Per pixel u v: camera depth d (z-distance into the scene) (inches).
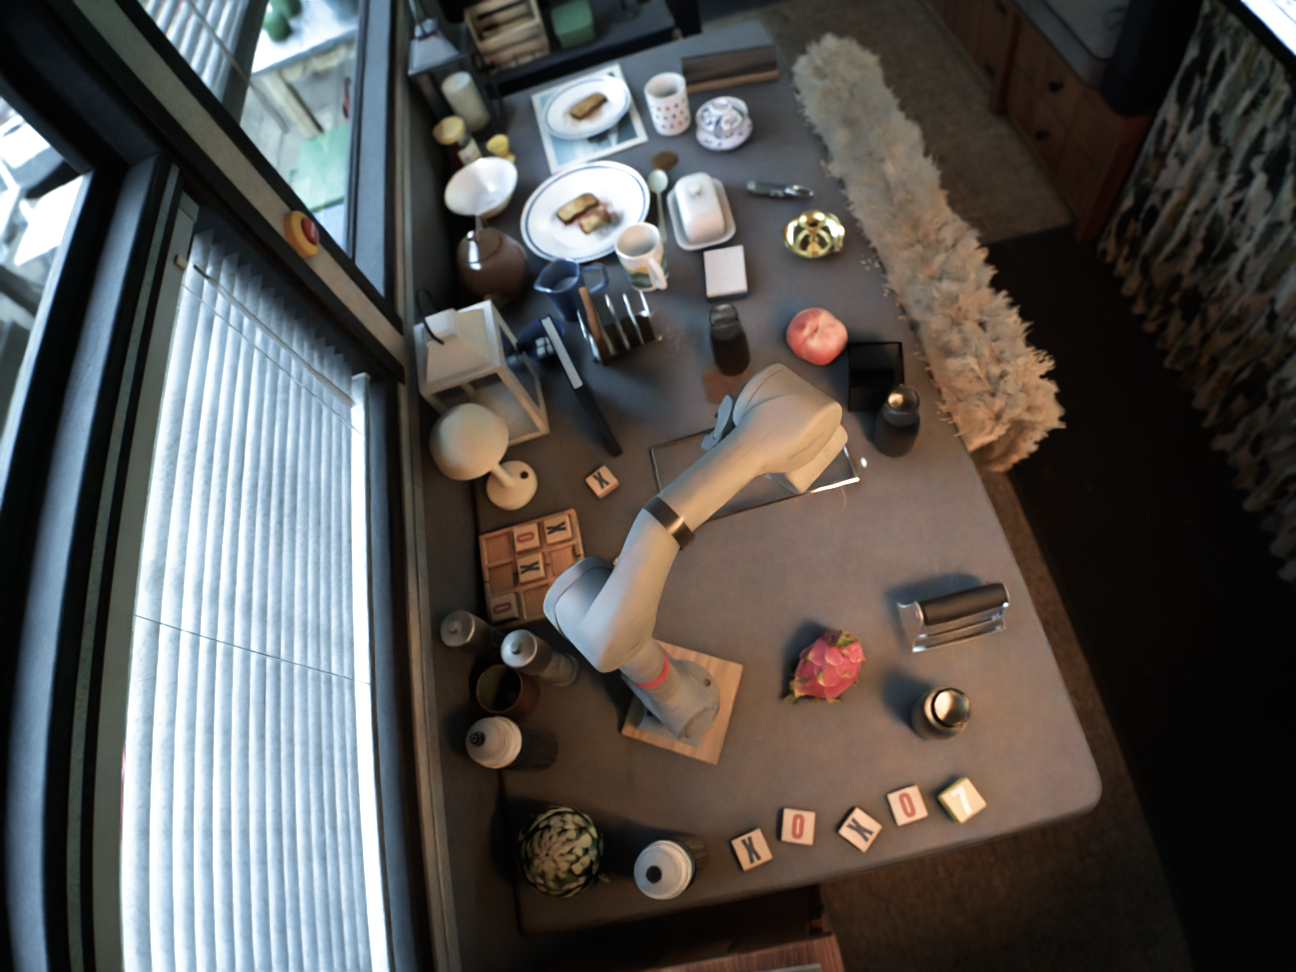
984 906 55.56
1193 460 66.06
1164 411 68.63
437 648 36.47
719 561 41.55
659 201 53.62
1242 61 47.04
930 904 56.53
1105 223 75.92
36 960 12.90
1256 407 57.62
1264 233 51.09
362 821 28.39
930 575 38.72
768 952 28.12
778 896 46.62
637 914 35.02
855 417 43.44
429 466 41.65
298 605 27.89
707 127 53.36
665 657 28.76
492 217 56.68
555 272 49.44
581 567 21.90
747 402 22.53
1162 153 61.38
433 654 35.86
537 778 38.70
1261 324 54.56
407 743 31.27
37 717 15.41
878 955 55.78
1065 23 63.50
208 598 23.07
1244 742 55.52
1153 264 68.81
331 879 24.78
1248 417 59.20
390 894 28.25
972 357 40.38
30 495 18.18
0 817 14.53
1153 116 62.18
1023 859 56.34
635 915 35.08
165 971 16.71
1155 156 61.81
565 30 71.02
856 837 33.79
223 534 24.11
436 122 58.78
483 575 43.64
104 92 21.75
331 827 25.60
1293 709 55.46
